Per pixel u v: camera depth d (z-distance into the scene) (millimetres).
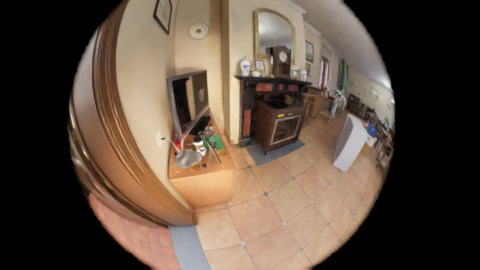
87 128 88
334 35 1096
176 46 1139
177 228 594
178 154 701
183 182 609
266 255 351
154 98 604
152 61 519
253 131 2125
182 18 916
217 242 528
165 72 873
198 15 970
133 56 272
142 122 415
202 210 844
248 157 1545
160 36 564
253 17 926
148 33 344
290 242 419
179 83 663
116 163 188
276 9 876
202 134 916
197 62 1374
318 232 374
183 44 1162
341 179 849
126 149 233
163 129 740
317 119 2594
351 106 3447
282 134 1574
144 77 433
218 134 983
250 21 954
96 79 78
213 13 1015
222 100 1792
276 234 556
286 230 568
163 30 592
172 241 431
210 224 708
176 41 1098
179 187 624
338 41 1242
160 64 699
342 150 985
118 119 208
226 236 596
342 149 1029
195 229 632
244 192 1058
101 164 152
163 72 806
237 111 1541
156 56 579
